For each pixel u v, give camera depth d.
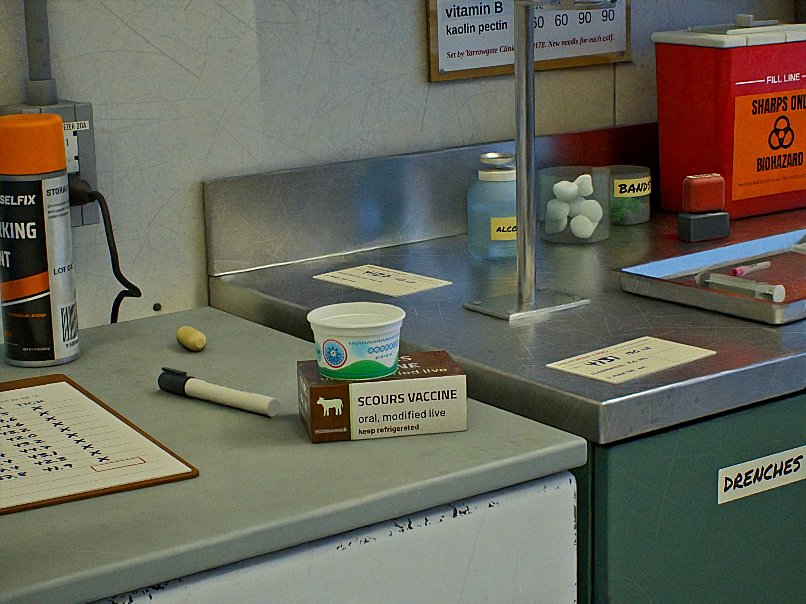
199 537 1.137
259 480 1.243
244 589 1.161
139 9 1.725
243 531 1.150
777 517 1.495
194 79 1.775
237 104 1.809
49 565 1.096
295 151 1.861
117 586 1.099
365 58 1.892
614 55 2.090
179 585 1.136
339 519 1.193
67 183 1.549
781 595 1.516
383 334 1.319
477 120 1.997
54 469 1.265
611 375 1.410
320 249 1.883
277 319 1.718
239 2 1.790
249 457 1.294
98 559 1.104
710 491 1.439
